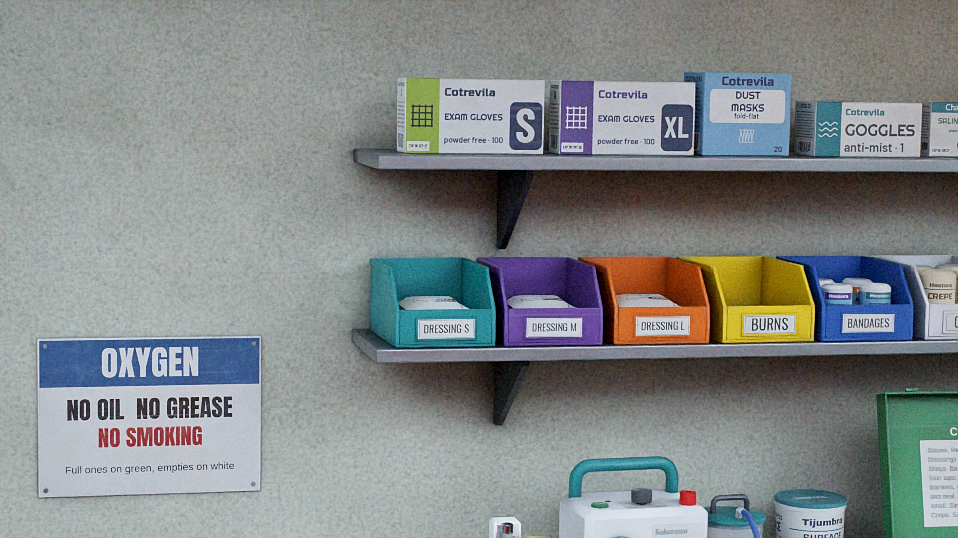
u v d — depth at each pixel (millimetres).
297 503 3202
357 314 3191
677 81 3272
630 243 3284
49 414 3090
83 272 3083
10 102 3029
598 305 3042
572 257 3263
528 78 3213
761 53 3300
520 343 3015
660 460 3163
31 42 3027
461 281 3198
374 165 2957
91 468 3114
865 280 3253
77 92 3051
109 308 3098
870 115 3161
